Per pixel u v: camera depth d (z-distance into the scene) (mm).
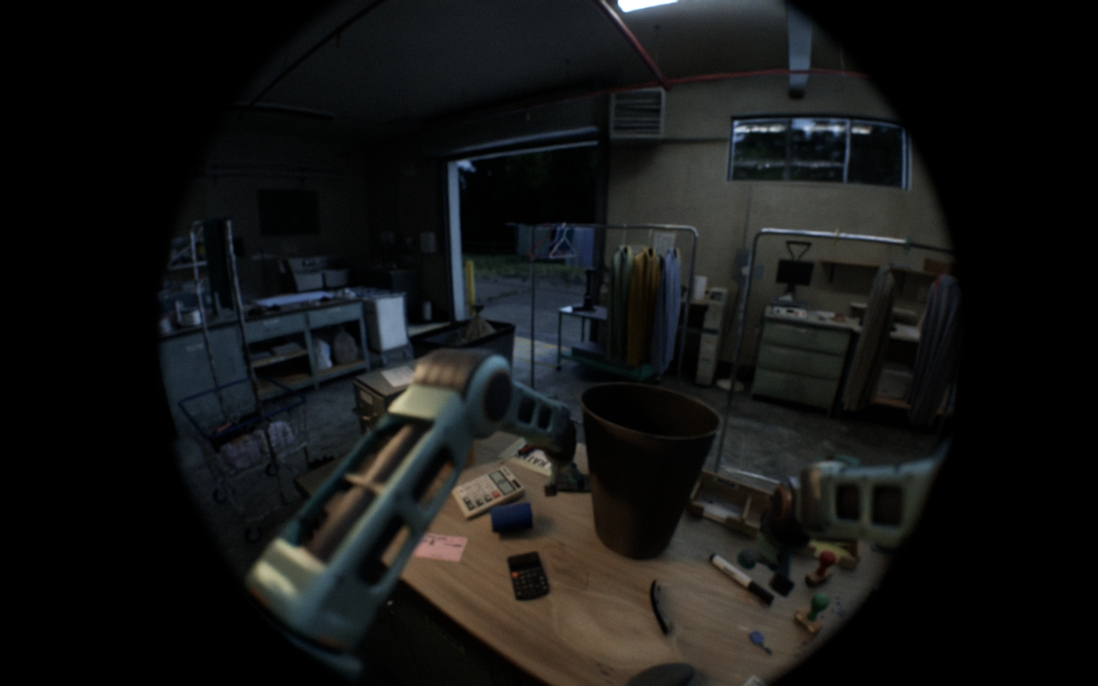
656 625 537
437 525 741
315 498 272
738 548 687
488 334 3243
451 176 5709
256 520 1582
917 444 2545
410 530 289
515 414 455
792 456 2518
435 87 4014
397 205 6503
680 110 3688
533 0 2351
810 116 3155
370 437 324
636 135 3454
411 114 4973
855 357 1742
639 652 493
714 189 3712
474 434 363
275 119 4549
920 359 1586
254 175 5151
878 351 1504
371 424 929
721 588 599
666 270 1919
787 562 432
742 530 727
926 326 1569
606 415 778
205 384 2527
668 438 563
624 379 3922
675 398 733
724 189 3660
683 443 567
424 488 313
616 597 590
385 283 6247
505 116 4361
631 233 4310
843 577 586
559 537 724
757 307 3755
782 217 3430
